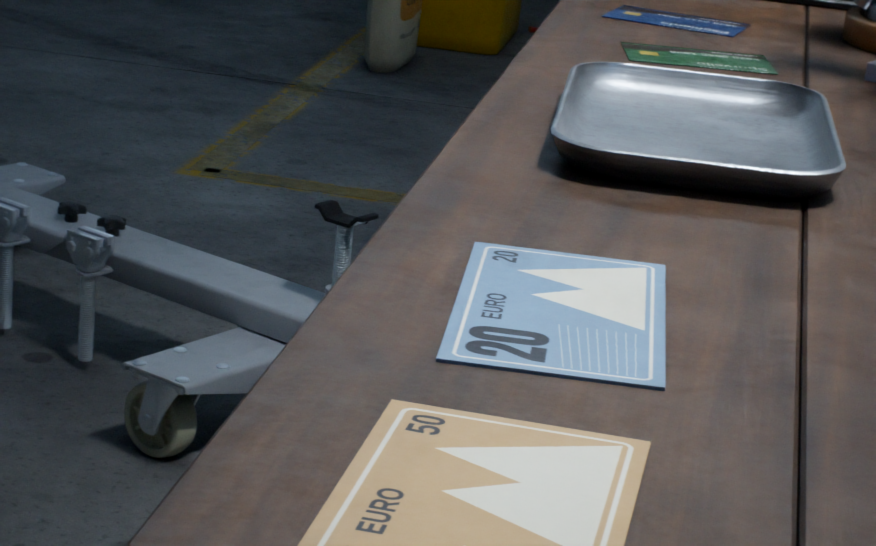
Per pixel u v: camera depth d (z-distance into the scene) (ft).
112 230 10.588
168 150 15.026
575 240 2.509
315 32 20.042
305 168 14.895
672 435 1.900
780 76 3.676
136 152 14.883
